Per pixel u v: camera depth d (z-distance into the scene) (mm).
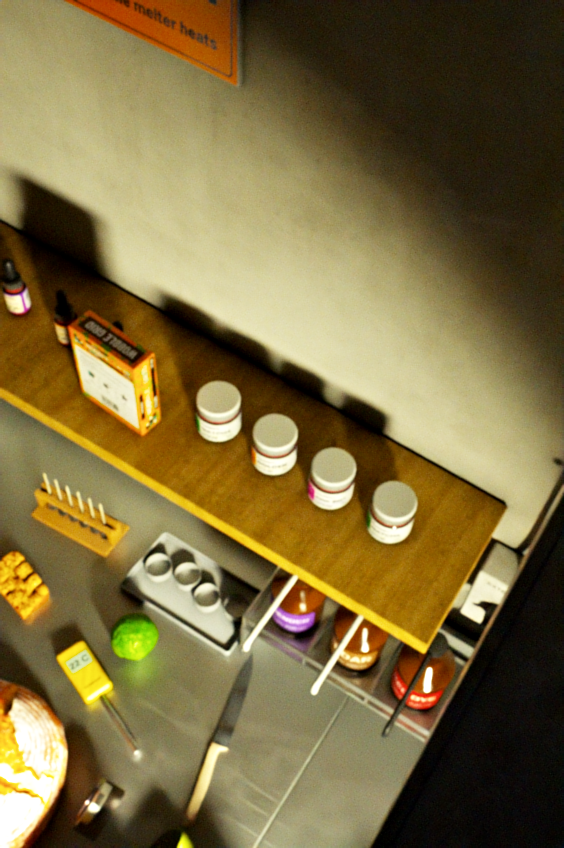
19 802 1120
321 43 759
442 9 683
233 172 919
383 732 1076
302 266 965
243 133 875
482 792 405
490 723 407
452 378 966
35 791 1139
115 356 954
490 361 918
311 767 1278
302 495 1030
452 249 841
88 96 952
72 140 1016
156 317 1149
